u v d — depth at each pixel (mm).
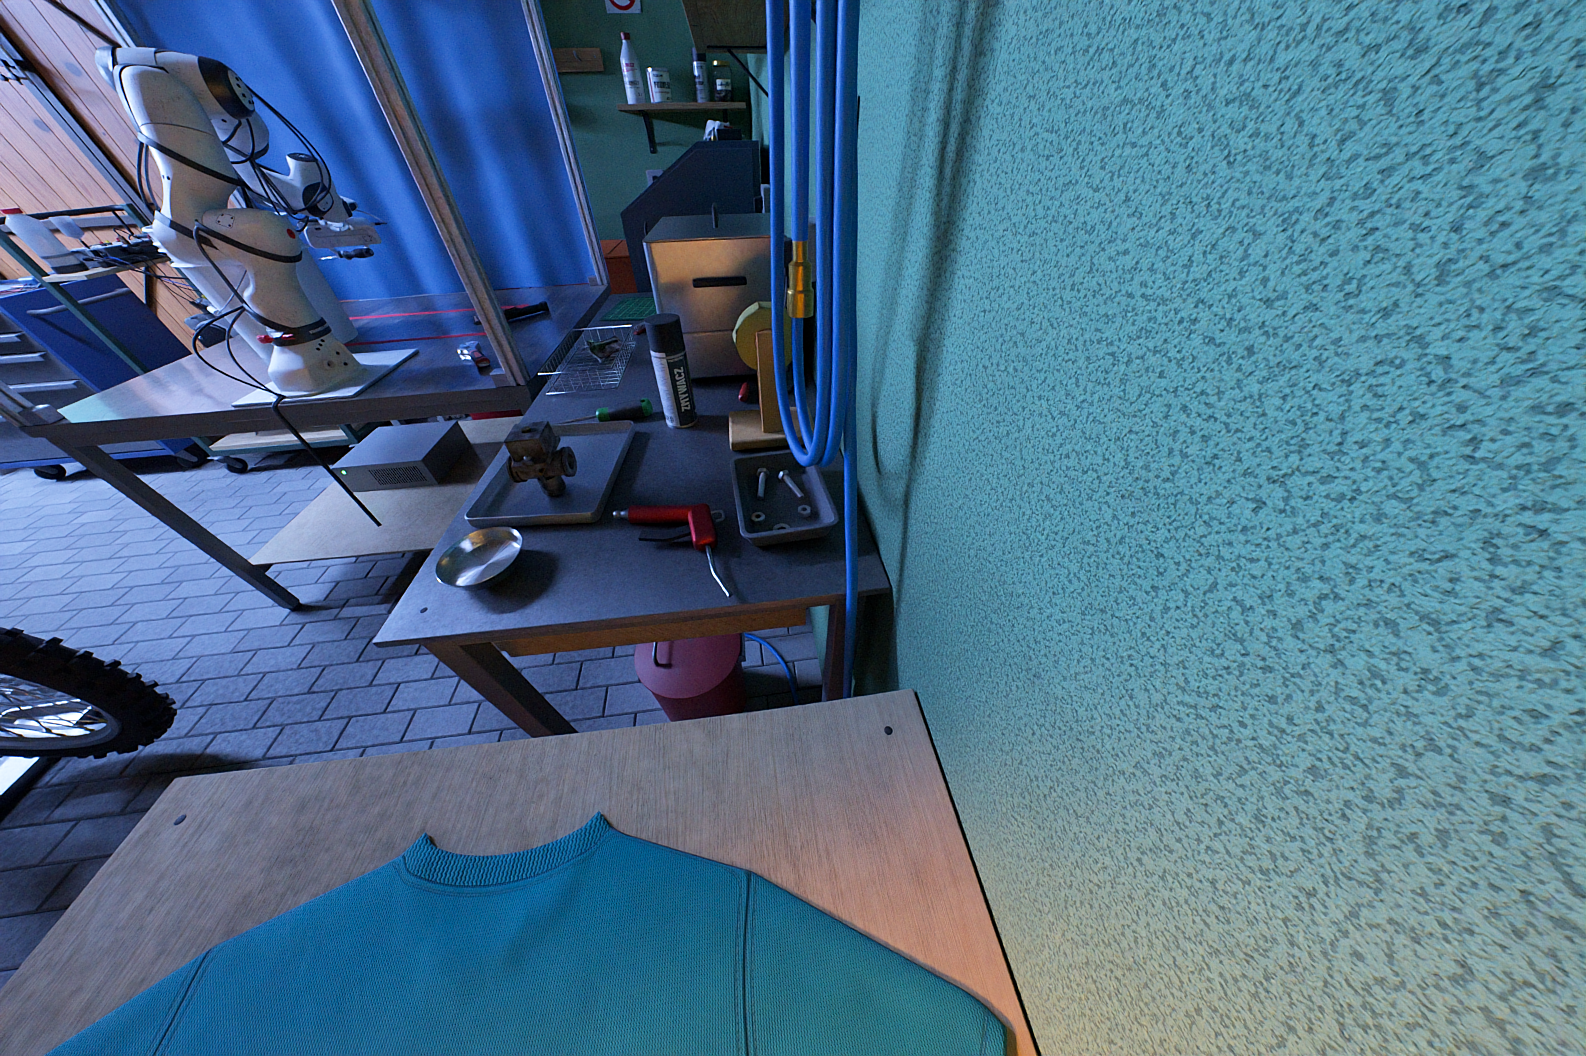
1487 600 82
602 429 759
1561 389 71
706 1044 261
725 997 278
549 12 1738
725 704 1092
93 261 1625
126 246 1660
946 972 290
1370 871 102
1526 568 77
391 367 1140
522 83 1373
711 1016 271
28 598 1529
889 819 362
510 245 1684
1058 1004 239
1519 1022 80
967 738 337
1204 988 149
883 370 460
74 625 1434
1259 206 114
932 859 340
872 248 452
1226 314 125
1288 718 119
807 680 1325
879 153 399
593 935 300
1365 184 93
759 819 362
